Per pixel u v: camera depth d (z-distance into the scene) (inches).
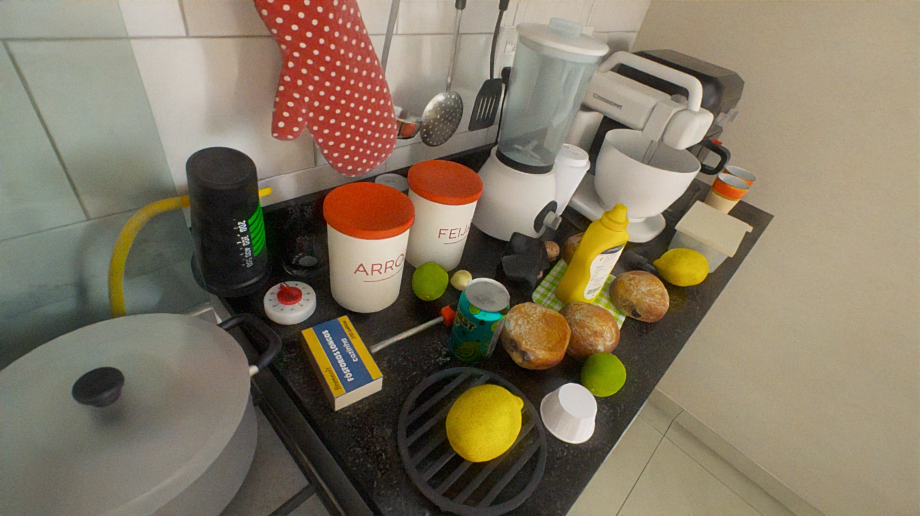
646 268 33.25
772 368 52.30
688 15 45.30
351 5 18.63
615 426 21.51
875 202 40.22
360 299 23.32
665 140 31.51
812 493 54.38
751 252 49.28
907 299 41.12
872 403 46.24
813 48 39.41
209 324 16.51
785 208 45.42
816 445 51.92
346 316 22.28
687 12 45.27
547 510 17.71
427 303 25.77
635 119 32.53
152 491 11.84
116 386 12.63
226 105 21.07
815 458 52.56
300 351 21.46
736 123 45.77
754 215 45.00
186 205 20.36
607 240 24.43
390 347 22.70
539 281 29.47
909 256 39.91
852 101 38.85
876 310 43.10
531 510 17.59
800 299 47.50
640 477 56.66
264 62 21.21
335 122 21.36
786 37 40.45
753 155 45.73
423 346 23.17
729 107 40.51
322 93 20.01
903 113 36.89
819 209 43.40
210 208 17.25
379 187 23.37
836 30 37.94
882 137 38.33
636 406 22.73
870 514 50.43
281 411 23.39
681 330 28.26
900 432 45.40
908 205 38.73
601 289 29.96
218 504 14.49
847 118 39.50
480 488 17.90
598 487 54.53
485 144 39.62
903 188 38.56
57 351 14.37
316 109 20.40
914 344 41.96
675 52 44.06
